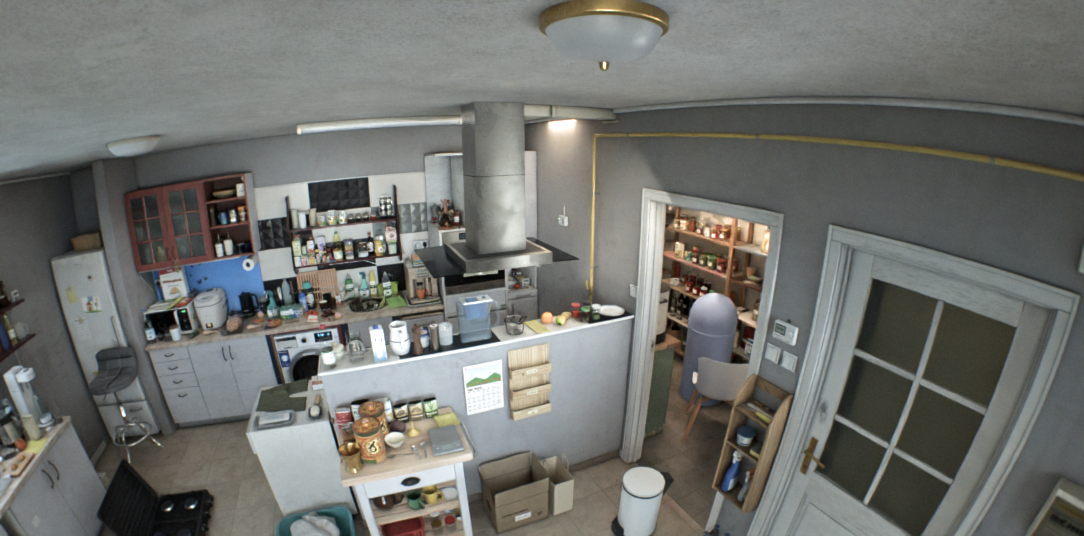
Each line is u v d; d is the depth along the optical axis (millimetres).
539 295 4354
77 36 376
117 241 2564
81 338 2488
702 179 2133
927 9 415
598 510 2703
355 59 1016
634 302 2862
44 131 857
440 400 2467
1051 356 714
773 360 1823
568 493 2659
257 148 3391
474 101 2256
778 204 1720
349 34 778
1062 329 681
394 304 3965
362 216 3992
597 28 681
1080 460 583
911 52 631
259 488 2679
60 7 277
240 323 3364
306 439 2236
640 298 2772
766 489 1883
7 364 1599
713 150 2025
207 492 2427
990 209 891
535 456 2724
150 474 2539
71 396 2342
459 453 2053
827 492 1629
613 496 2827
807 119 1500
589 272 3370
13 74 371
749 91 1546
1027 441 773
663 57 1092
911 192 1152
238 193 3199
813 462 1712
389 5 636
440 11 699
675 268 4922
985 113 843
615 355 2934
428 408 2315
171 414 3081
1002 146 815
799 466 1790
